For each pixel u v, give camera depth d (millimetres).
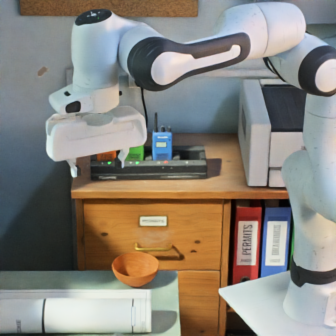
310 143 2105
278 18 1898
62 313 2219
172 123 3083
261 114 2693
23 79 3009
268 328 2261
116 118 1849
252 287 2416
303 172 2177
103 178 2749
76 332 2237
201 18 2931
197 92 3037
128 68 1759
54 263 3309
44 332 2233
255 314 2311
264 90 2890
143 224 2770
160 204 2744
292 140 2654
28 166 3143
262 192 2709
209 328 2937
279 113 2727
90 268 2835
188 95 3041
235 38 1813
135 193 2704
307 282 2243
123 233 2784
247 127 2721
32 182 3170
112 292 2410
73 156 1847
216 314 2915
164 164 2744
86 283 2447
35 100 3041
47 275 2479
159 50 1717
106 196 2707
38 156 3128
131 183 2744
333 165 2092
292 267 2270
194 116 3074
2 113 3059
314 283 2238
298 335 2238
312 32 2957
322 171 2099
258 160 2681
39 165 3142
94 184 2735
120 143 1882
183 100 3049
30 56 2976
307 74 1926
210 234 2790
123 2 2886
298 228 2220
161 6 2893
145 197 2710
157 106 3056
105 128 1856
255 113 2699
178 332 2262
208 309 2906
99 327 2223
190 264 2835
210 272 2848
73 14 2900
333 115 2054
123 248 2807
